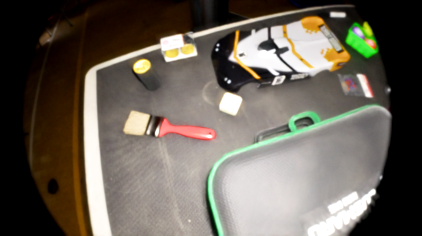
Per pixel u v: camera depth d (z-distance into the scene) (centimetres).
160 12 177.1
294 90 40.2
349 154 19.0
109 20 179.7
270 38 41.8
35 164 111.1
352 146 19.4
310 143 20.1
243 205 17.7
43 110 132.6
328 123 22.3
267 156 19.9
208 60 45.8
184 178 33.2
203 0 92.4
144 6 185.5
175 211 30.7
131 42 158.9
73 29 181.2
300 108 38.1
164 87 42.9
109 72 46.5
